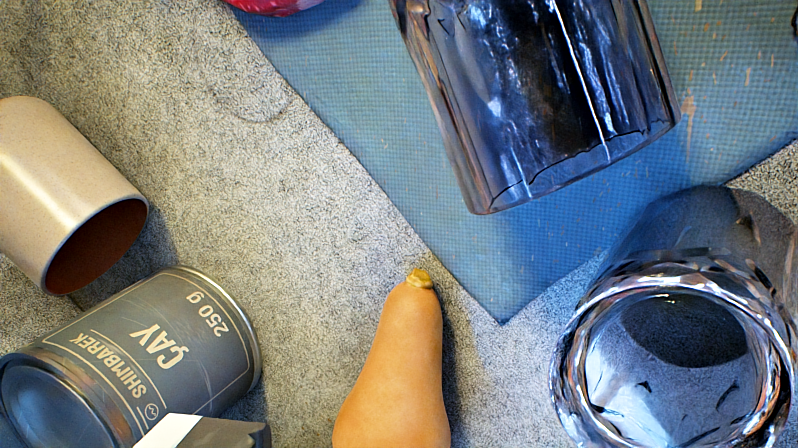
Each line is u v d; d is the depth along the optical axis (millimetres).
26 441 412
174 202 418
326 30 317
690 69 264
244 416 502
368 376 369
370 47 313
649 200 296
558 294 340
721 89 263
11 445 476
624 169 294
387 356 360
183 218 422
